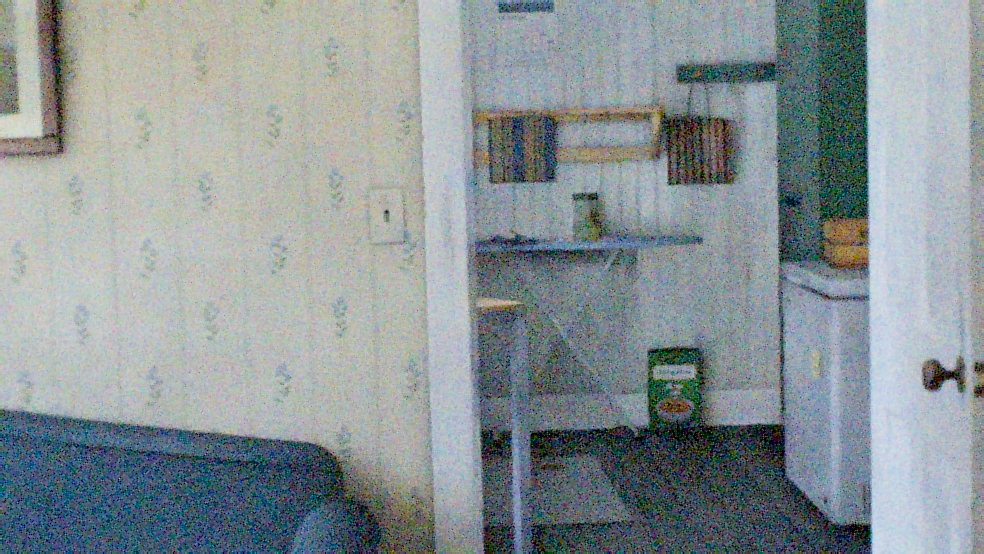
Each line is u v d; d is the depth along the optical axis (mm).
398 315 3784
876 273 3711
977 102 2904
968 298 2942
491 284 8358
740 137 8321
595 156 8298
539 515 6513
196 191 3757
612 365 8398
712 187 8338
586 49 8277
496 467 7466
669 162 8242
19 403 3787
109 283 3769
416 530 3822
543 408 8396
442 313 3767
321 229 3767
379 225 3763
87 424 3654
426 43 3721
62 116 3740
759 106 8311
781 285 7842
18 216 3755
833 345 6034
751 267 8371
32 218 3756
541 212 8335
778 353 8406
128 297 3772
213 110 3744
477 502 3862
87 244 3762
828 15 6900
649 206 8340
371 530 3566
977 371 2939
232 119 3746
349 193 3762
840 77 6920
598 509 6588
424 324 3787
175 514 3609
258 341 3784
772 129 8320
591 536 6191
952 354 3064
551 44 8266
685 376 8239
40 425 3615
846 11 6900
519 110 8275
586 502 6718
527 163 8208
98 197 3754
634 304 8376
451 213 3751
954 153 3012
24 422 3617
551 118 8186
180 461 3601
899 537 3578
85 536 3610
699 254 8362
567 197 8331
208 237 3765
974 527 2961
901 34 3439
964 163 2945
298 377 3792
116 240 3762
